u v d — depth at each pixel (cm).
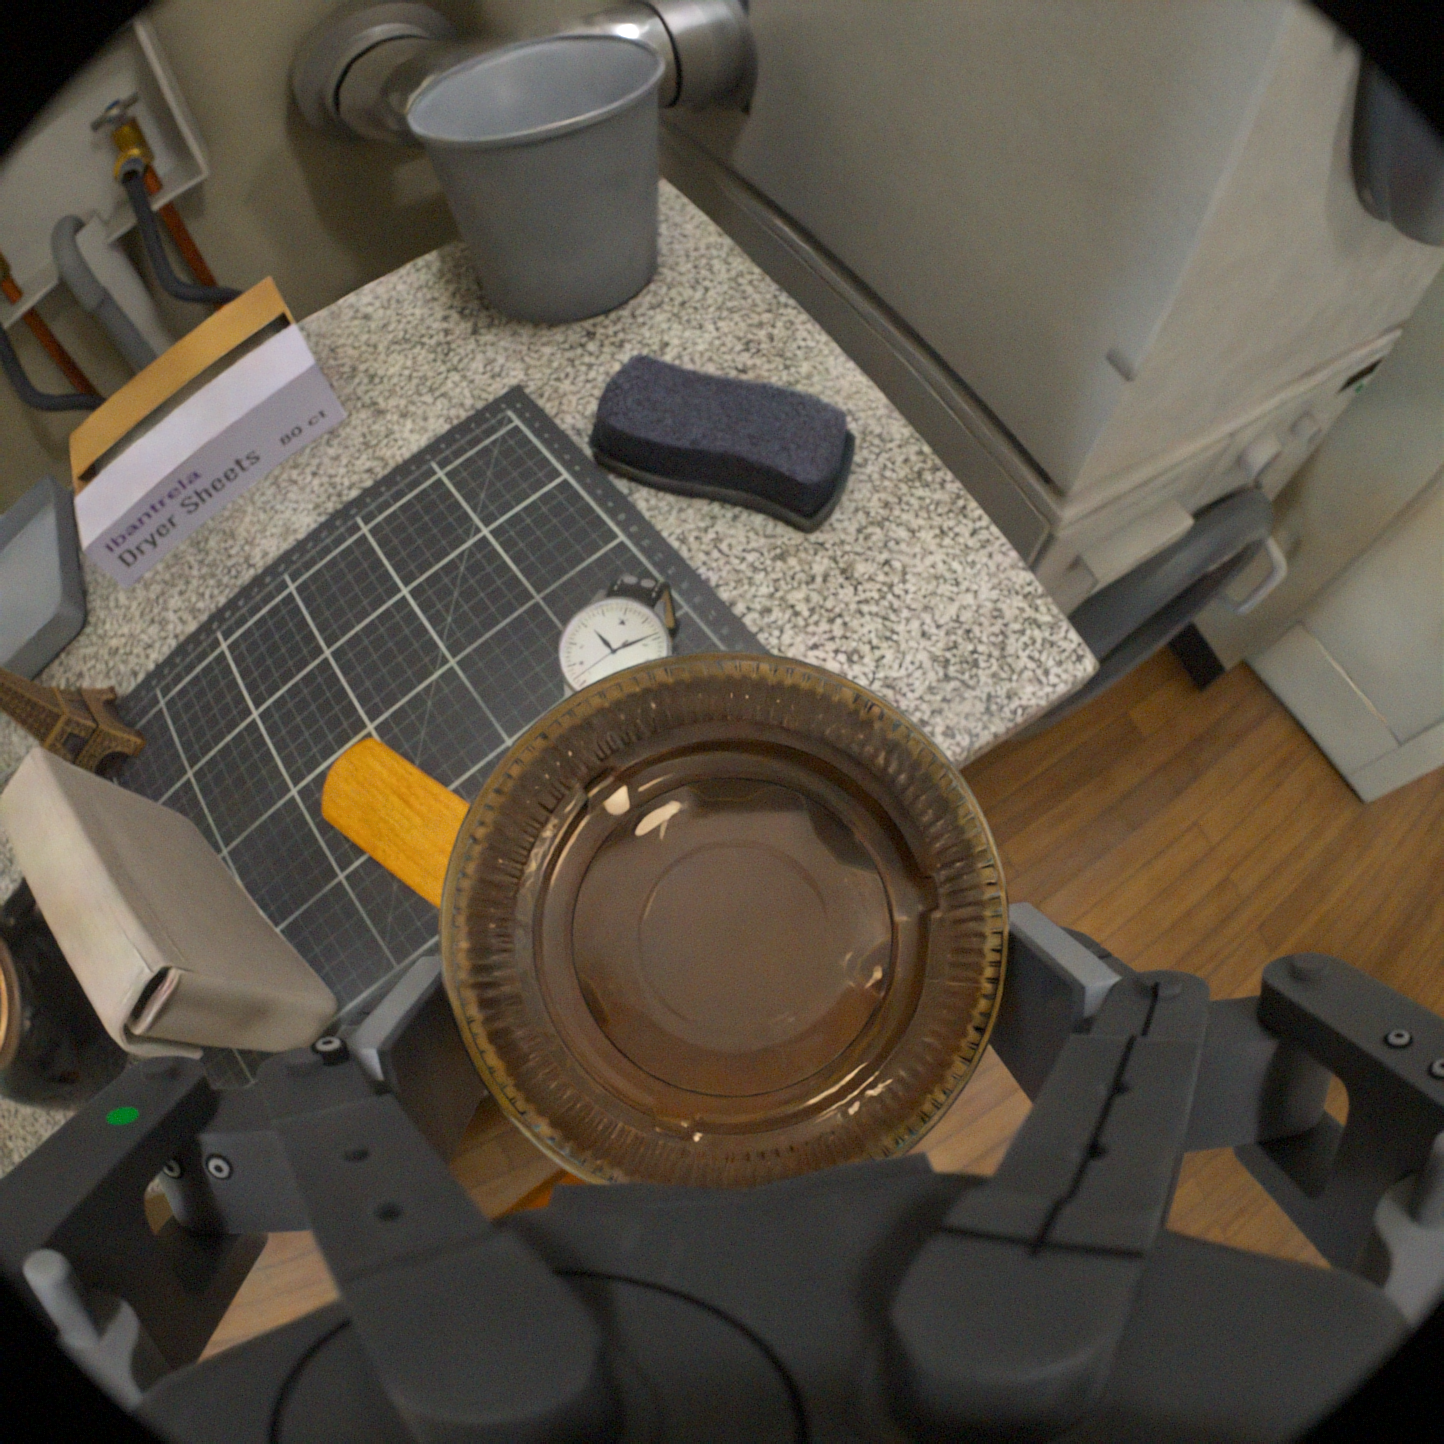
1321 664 117.6
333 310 47.5
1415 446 68.3
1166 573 70.4
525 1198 69.5
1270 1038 7.1
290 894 34.3
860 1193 5.6
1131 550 57.1
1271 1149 6.9
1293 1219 6.0
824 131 45.7
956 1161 110.4
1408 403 66.1
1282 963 7.8
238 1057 31.6
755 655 11.4
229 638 38.8
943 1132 112.1
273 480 42.5
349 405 44.2
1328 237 31.7
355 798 33.0
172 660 38.5
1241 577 111.6
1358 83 20.1
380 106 44.5
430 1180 5.0
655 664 11.2
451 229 76.6
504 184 34.4
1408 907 118.6
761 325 45.0
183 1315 5.1
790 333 44.8
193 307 64.3
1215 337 36.7
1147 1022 7.3
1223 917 121.0
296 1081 7.4
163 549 40.8
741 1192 5.9
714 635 38.1
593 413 43.0
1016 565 39.4
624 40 35.1
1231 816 126.8
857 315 57.3
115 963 20.0
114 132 39.1
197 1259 6.2
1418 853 122.0
